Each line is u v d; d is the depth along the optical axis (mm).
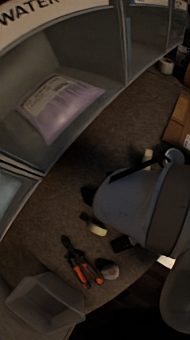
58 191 401
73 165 414
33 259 354
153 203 73
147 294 903
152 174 105
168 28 132
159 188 75
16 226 395
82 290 303
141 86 454
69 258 323
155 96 432
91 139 426
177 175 75
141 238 78
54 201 395
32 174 152
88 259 333
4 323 121
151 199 75
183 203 62
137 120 417
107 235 344
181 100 403
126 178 108
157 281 936
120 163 390
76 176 403
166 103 417
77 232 359
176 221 61
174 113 394
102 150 410
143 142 394
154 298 866
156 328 441
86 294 297
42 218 387
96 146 417
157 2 58
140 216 79
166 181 75
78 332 766
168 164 89
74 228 364
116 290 289
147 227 73
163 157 102
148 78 462
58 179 410
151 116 412
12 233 390
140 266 302
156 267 990
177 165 85
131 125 415
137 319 665
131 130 411
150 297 881
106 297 285
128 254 319
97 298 287
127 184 102
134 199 89
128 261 313
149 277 969
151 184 92
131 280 293
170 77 449
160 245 68
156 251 75
